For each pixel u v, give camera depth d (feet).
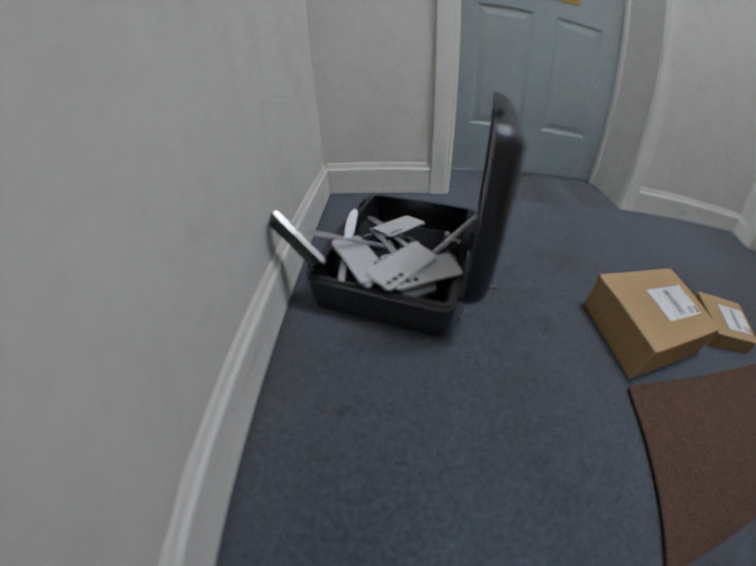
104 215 0.688
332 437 1.511
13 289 0.395
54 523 0.351
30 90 0.327
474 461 1.364
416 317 1.873
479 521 1.132
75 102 0.487
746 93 1.477
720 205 2.861
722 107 1.853
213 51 1.070
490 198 1.189
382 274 1.904
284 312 2.198
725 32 1.085
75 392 0.567
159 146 0.887
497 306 2.156
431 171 3.343
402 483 1.313
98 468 0.585
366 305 1.970
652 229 2.963
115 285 0.751
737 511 0.593
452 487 1.276
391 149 3.249
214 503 1.102
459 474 1.322
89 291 0.648
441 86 2.647
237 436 1.413
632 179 2.997
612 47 2.480
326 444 1.482
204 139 1.160
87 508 0.489
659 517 0.877
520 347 1.872
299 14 2.052
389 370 1.816
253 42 1.414
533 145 3.748
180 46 0.847
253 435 1.514
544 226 2.967
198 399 1.179
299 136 2.483
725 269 2.323
